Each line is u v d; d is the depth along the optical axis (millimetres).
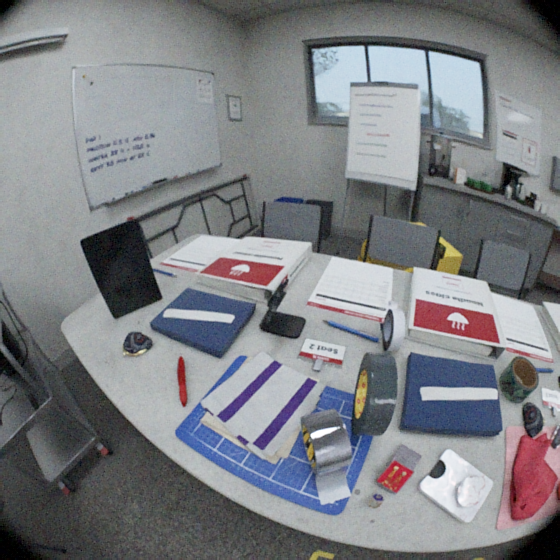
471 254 1597
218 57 1732
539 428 150
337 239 2700
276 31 1726
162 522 487
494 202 1277
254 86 2282
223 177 2438
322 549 406
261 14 1573
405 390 347
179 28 1181
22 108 529
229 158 2436
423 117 1631
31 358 640
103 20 607
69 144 952
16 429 329
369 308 568
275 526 524
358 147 1856
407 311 542
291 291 656
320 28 1529
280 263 696
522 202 1133
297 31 1647
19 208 770
